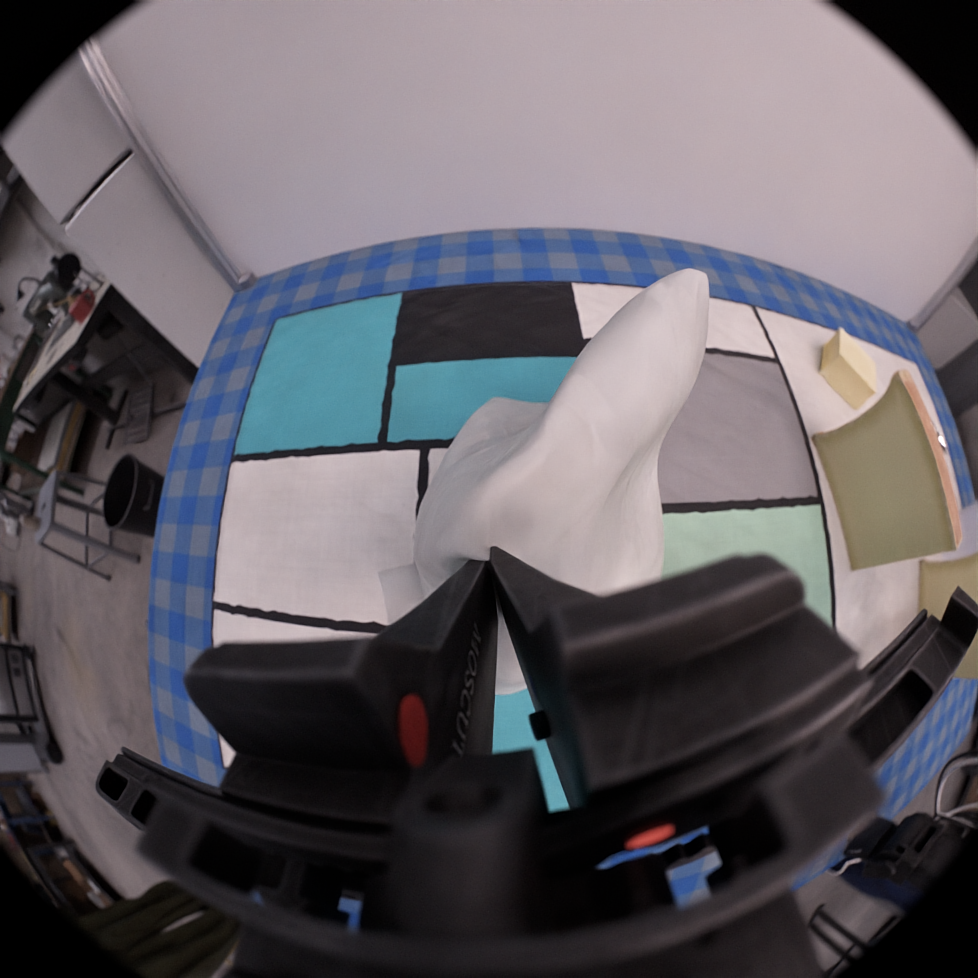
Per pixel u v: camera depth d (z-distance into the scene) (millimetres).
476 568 90
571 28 117
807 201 227
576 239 375
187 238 371
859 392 253
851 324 315
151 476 960
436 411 311
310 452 312
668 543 260
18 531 1395
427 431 306
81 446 1463
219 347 382
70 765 719
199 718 241
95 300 598
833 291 337
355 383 330
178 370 1135
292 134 219
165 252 376
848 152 115
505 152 280
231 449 326
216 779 218
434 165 296
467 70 177
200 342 635
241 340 378
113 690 939
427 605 72
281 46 101
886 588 210
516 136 259
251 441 324
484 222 381
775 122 144
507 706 235
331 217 350
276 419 328
